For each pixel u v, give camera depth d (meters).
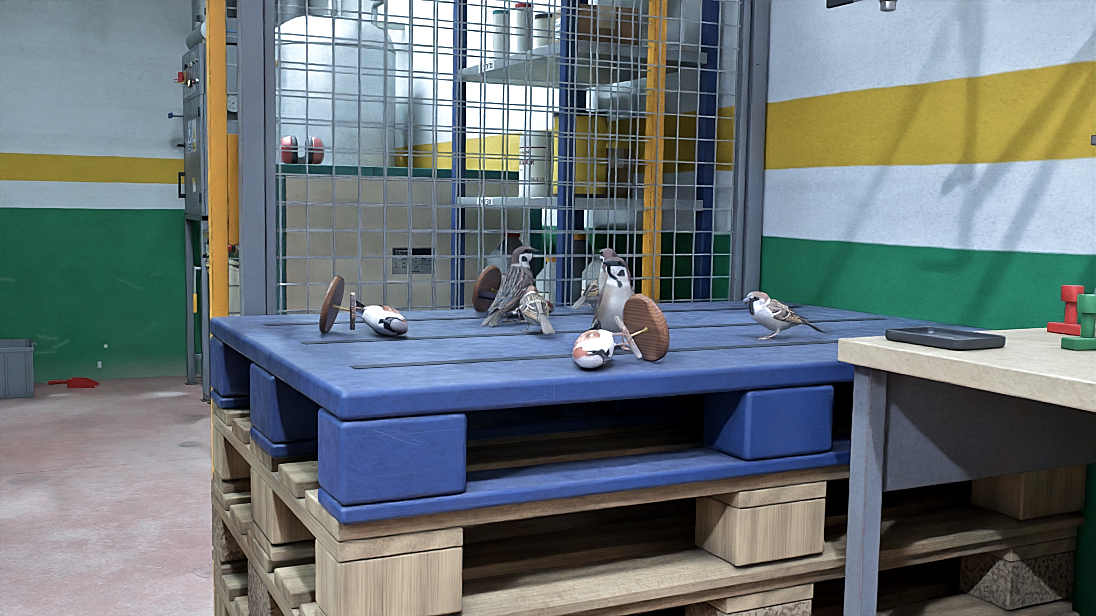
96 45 6.152
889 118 2.077
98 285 6.274
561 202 2.379
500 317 1.896
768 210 2.414
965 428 1.455
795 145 2.326
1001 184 1.847
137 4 6.227
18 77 5.991
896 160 2.063
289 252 2.886
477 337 1.612
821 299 2.265
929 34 1.981
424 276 3.062
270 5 1.910
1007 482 1.658
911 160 2.029
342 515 1.144
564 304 2.294
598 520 1.702
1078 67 1.709
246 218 1.916
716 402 1.431
